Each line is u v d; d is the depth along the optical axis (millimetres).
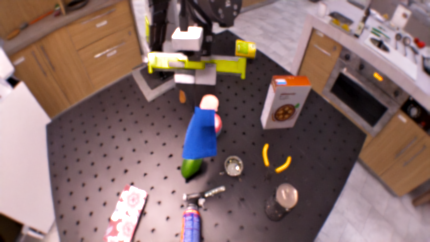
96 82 1822
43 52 1283
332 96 1478
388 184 1270
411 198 1261
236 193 523
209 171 565
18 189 836
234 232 457
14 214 800
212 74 318
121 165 563
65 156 574
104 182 524
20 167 851
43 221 1033
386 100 1083
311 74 1596
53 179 509
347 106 1388
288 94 551
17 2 1158
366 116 1348
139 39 2358
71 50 1468
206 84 326
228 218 480
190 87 329
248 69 880
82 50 1546
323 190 522
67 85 1597
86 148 593
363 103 1361
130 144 613
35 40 1175
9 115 757
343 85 1492
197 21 272
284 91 541
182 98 718
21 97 822
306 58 1572
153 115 695
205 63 314
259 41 2804
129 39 1844
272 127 664
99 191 511
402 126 1042
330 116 710
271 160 590
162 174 553
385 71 1016
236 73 331
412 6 2313
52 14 1407
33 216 947
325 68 1452
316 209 487
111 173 544
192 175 555
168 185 533
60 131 631
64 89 1592
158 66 328
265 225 467
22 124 848
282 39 2885
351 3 1679
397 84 977
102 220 454
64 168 538
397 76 954
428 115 852
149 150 603
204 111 350
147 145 614
